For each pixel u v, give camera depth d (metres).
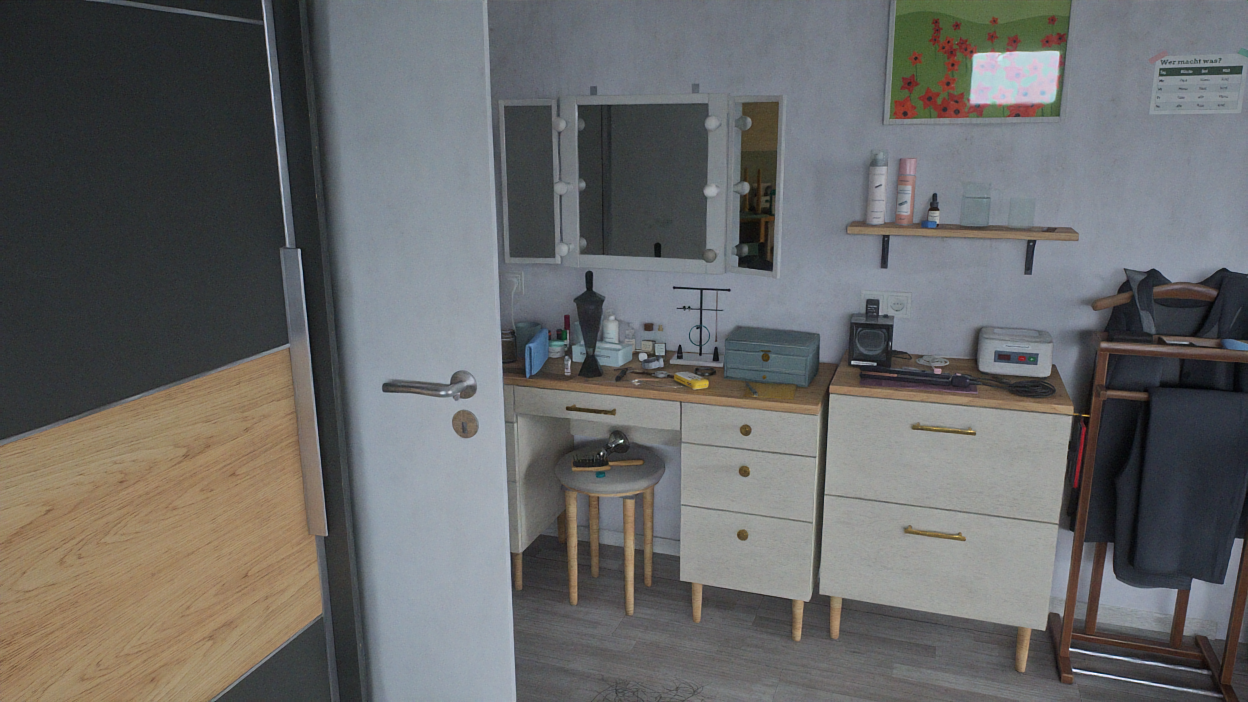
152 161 1.187
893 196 2.648
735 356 2.625
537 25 2.892
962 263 2.627
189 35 1.228
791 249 2.786
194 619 1.318
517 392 2.701
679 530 3.150
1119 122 2.409
